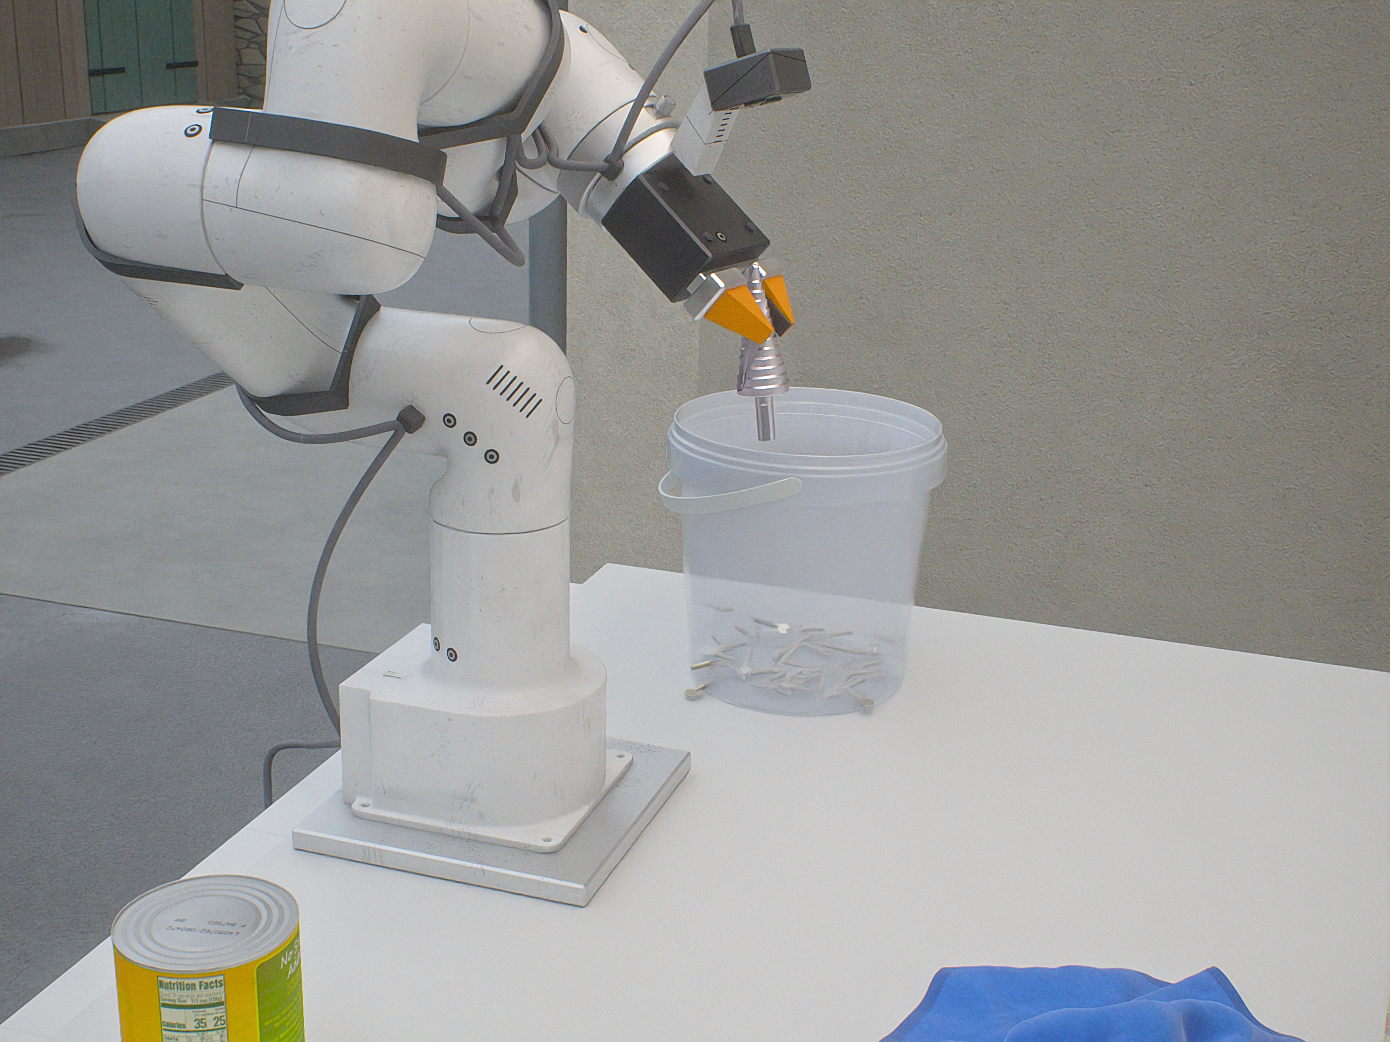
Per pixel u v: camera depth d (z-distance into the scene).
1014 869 0.995
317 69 0.744
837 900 0.956
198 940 0.716
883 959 0.902
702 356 2.932
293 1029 0.736
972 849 1.015
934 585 2.922
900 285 2.793
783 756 1.125
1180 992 0.858
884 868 0.991
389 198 0.756
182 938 0.717
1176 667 1.287
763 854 1.003
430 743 0.974
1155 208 2.639
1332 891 0.982
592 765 1.009
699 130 0.944
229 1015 0.706
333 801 1.019
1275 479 2.699
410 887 0.956
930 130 2.709
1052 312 2.731
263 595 3.863
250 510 4.431
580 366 3.006
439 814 0.986
